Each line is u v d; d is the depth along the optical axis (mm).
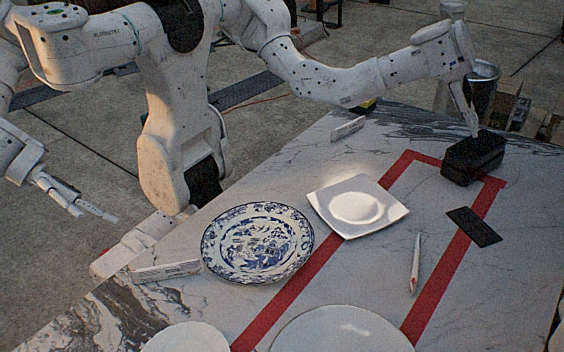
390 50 3782
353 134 1370
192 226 1051
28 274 1850
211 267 911
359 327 805
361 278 908
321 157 1272
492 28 4162
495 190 1126
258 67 3577
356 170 1214
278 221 1042
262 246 982
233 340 802
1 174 802
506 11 4588
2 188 2349
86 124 2889
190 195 1176
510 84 2084
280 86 3276
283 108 2994
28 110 3084
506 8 4674
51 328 831
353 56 3702
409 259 946
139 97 3188
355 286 892
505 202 1087
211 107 1169
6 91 897
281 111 2960
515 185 1140
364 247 978
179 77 970
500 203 1085
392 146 1307
